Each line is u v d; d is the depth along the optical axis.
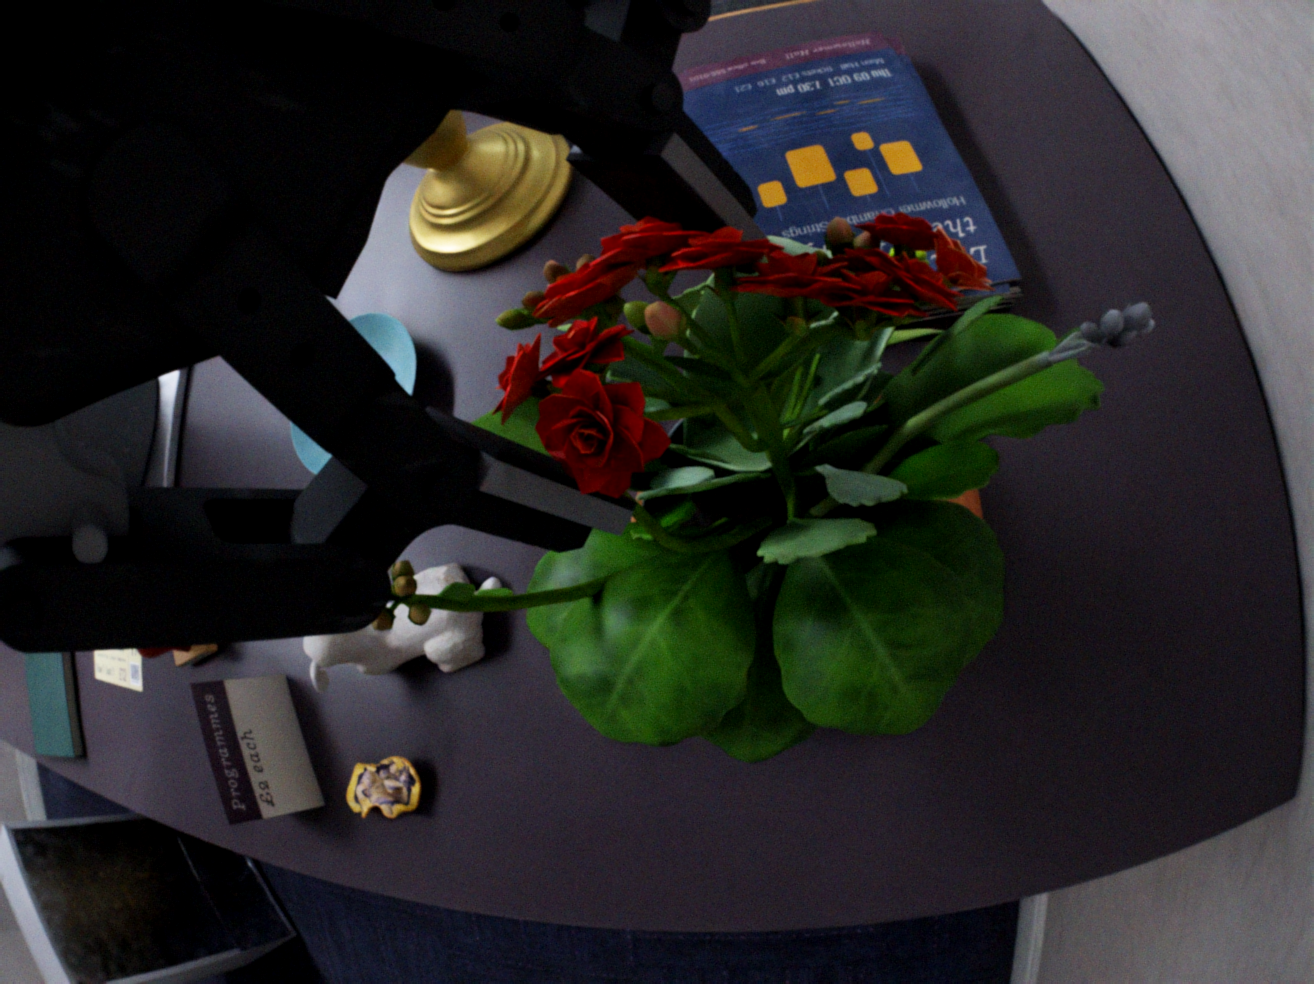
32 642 0.050
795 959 1.057
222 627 0.071
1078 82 0.292
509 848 0.346
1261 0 0.087
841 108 0.319
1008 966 0.898
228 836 0.431
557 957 1.217
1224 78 0.165
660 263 0.113
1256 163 0.177
